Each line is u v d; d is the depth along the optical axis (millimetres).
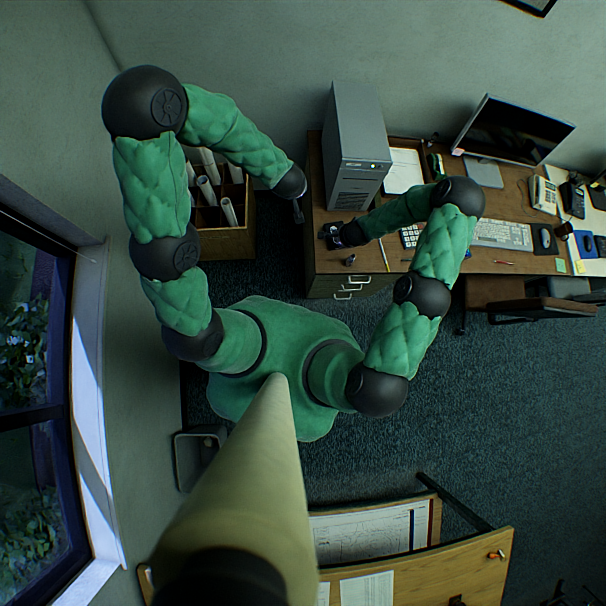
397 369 476
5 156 437
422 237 486
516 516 1767
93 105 739
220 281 1906
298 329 706
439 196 464
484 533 984
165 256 353
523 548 1717
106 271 909
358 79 1031
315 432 681
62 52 521
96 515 762
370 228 709
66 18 481
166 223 333
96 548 736
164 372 1458
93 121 759
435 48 839
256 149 425
